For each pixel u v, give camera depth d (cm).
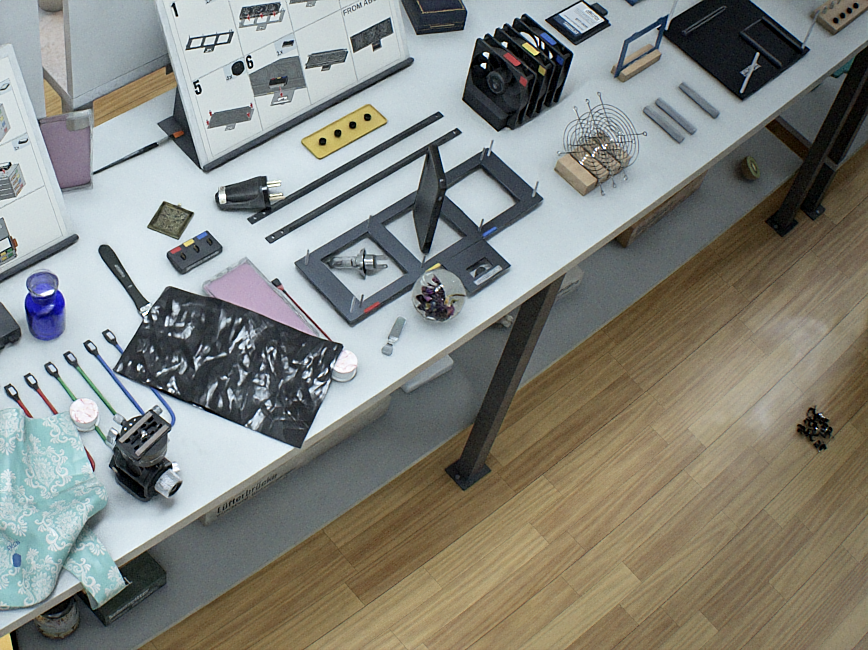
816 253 309.8
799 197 304.3
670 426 277.1
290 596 251.0
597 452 272.9
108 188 206.0
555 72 216.4
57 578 162.4
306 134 214.6
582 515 263.0
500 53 210.9
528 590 251.9
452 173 207.8
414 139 214.6
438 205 189.6
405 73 224.5
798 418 278.2
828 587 249.9
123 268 195.4
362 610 249.2
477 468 265.9
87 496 165.8
